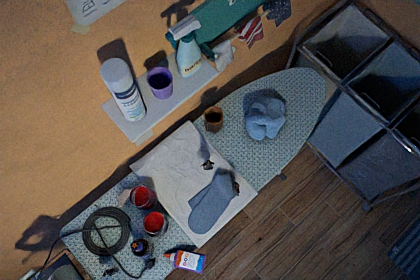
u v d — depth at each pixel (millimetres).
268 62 1870
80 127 1078
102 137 1218
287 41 1834
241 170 1472
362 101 1637
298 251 2246
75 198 1438
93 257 1360
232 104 1563
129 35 919
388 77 1925
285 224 2296
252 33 1226
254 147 1504
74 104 973
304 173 2401
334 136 2068
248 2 1191
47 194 1247
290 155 1495
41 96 858
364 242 2270
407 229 2298
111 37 877
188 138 1508
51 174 1165
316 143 2291
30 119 892
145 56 1038
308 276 2202
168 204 1423
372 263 2231
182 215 1411
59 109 943
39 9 675
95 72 934
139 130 1040
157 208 1419
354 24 1866
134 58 1008
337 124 1956
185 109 1548
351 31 1912
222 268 2209
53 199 1308
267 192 2357
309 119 1546
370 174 2039
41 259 1683
